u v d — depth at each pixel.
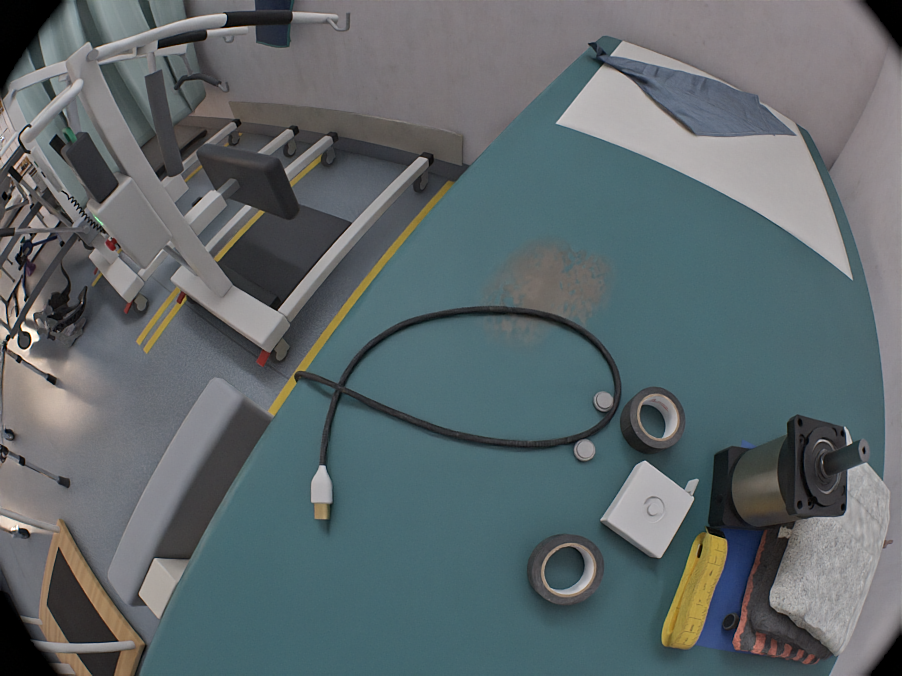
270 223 1.272
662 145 0.435
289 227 1.255
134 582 0.228
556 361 0.282
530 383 0.274
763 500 0.171
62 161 0.880
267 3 0.894
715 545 0.192
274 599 0.197
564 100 0.483
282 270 1.159
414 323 0.299
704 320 0.300
